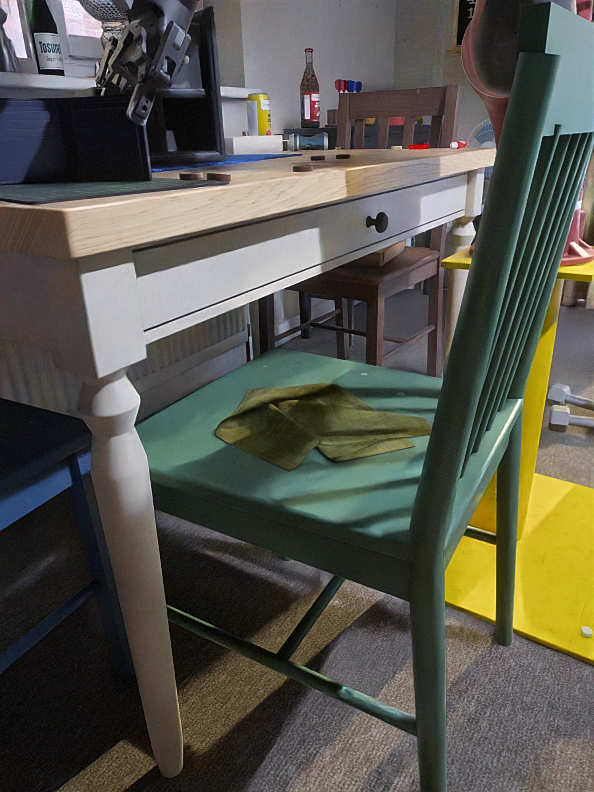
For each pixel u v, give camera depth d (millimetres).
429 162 1075
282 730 867
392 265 1658
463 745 838
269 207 685
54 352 563
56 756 841
